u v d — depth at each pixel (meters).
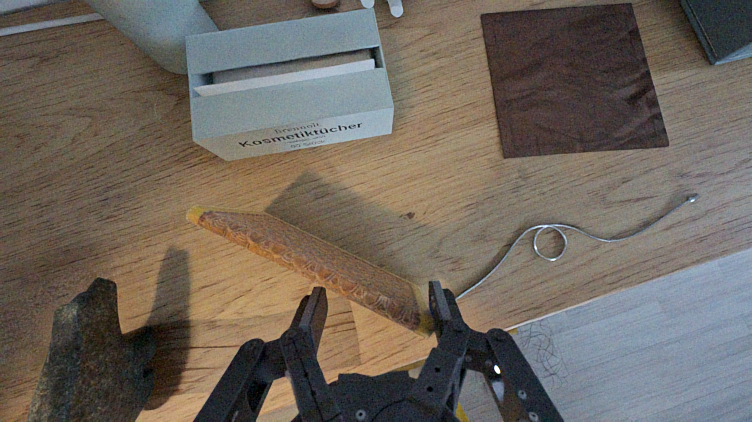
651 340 0.946
